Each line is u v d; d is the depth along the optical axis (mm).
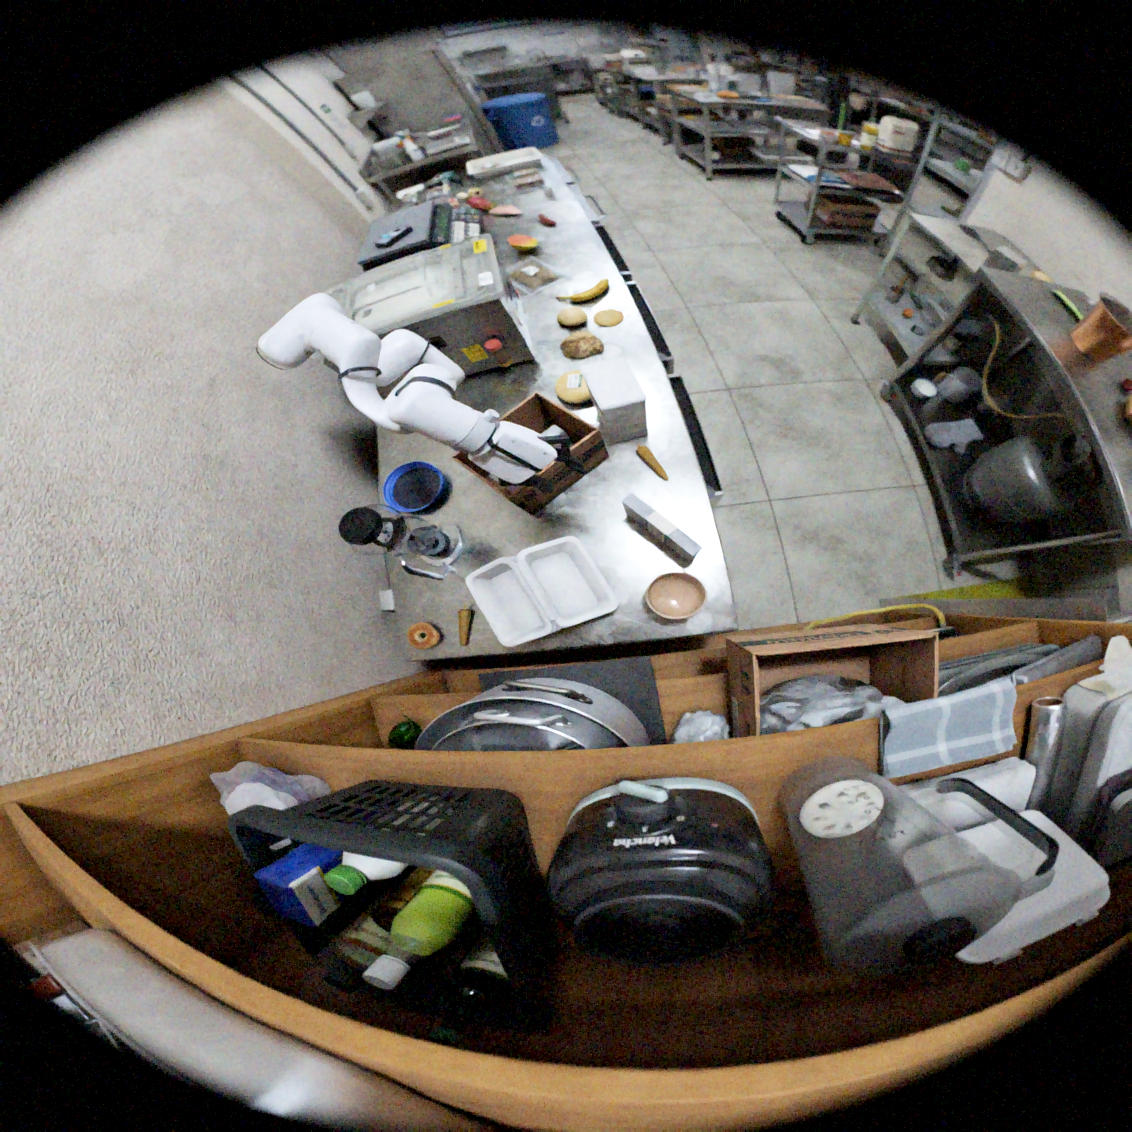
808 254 1438
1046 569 1191
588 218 1014
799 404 1498
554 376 1019
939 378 1112
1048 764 256
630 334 973
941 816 285
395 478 1103
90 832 267
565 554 973
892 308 1141
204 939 301
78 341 351
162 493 581
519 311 940
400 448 1118
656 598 926
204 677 617
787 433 1513
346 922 361
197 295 569
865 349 1409
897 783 343
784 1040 156
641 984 323
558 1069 50
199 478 662
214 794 476
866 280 1370
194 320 585
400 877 473
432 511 1085
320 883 297
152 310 475
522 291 1053
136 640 505
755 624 1537
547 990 327
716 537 921
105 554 471
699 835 274
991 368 1027
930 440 1200
